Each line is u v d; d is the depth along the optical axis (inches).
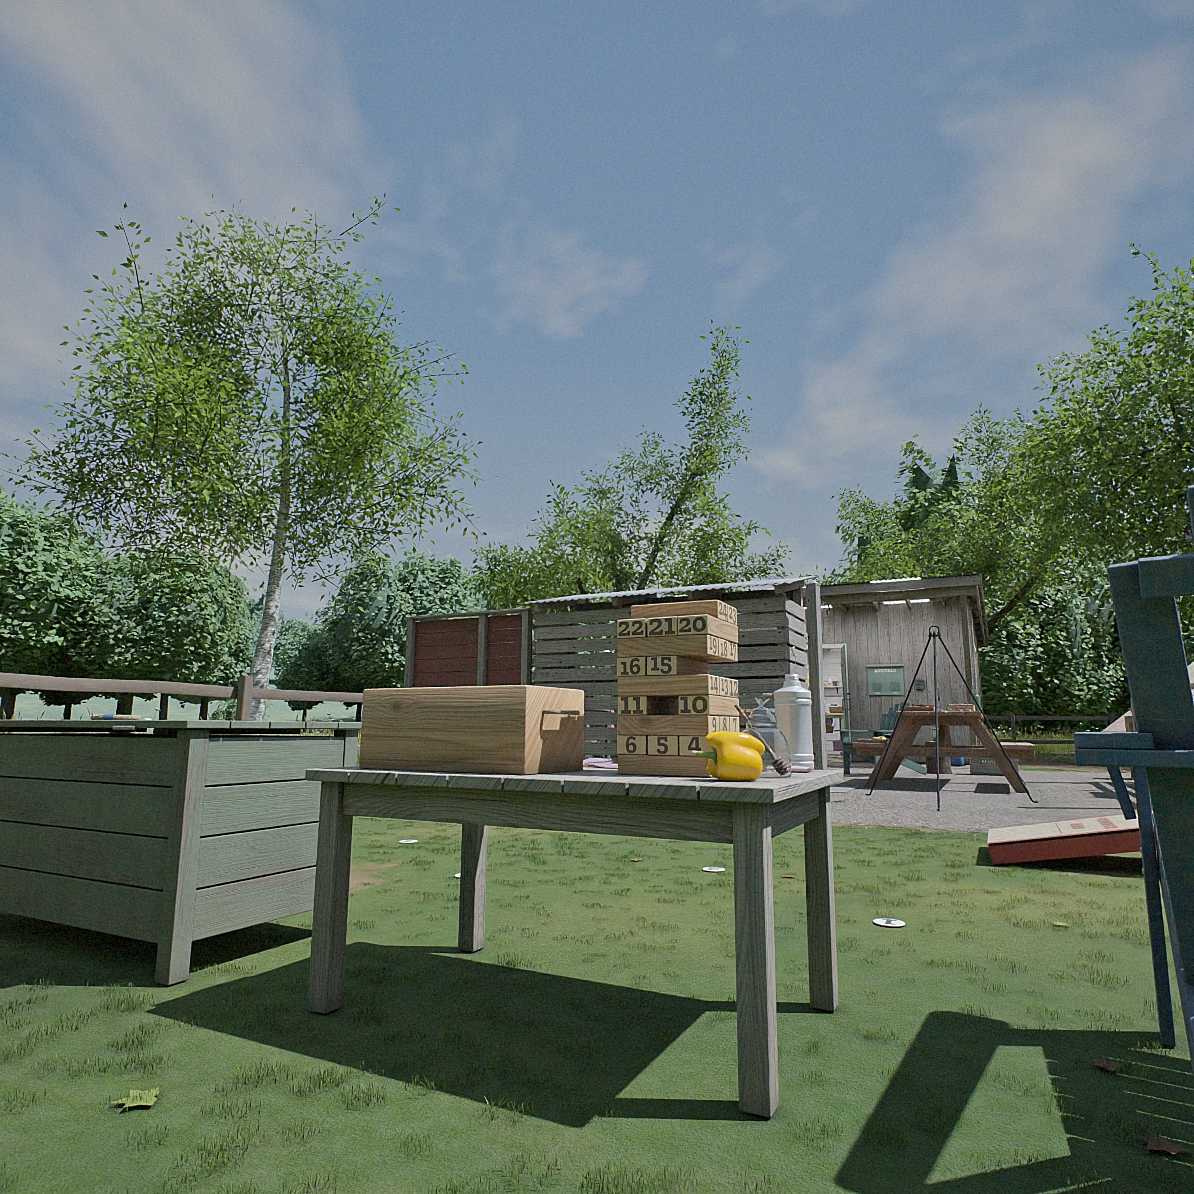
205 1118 45.39
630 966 74.89
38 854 79.55
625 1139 43.37
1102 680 1770.15
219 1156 41.40
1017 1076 51.60
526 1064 52.23
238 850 75.19
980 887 110.51
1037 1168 40.77
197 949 79.62
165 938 68.95
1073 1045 56.75
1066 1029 59.79
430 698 63.34
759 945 47.15
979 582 473.70
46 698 1829.10
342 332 503.53
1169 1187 39.14
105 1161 40.85
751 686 255.84
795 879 116.63
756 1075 46.15
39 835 79.94
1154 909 57.89
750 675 256.53
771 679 253.17
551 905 100.38
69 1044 55.77
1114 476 697.04
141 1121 45.00
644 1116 45.96
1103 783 340.97
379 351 478.56
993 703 1791.67
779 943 83.27
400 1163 40.84
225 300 520.12
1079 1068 52.89
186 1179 38.95
